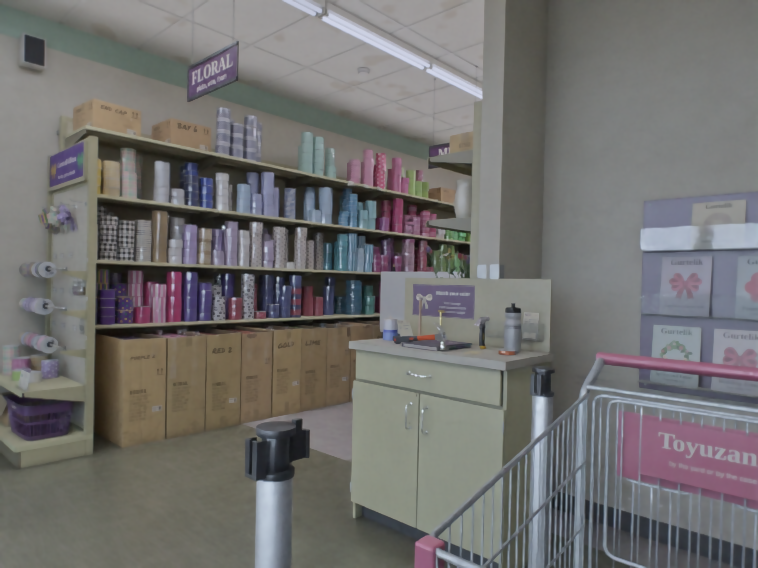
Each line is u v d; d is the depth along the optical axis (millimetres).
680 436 1089
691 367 1191
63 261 3983
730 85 2343
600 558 2363
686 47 2462
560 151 2871
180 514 2710
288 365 4781
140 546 2378
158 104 4822
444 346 2347
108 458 3525
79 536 2457
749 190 2293
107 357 3947
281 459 900
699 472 1066
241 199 4832
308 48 4601
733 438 1029
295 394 4851
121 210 4479
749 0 2298
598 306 2728
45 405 3417
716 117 2378
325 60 4829
